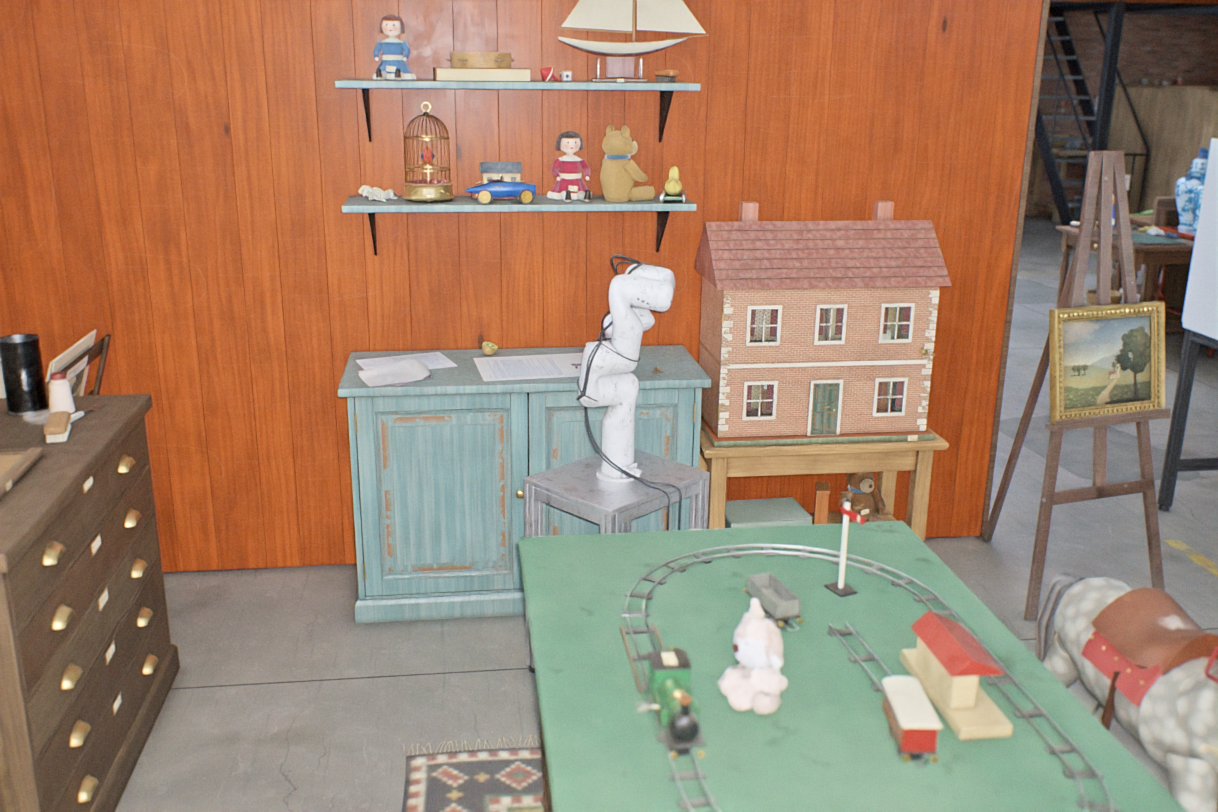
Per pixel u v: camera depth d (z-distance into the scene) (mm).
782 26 3785
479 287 3909
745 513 3992
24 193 3628
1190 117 10857
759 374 3749
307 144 3697
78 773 2567
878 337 3765
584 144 3814
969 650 1879
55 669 2442
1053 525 4577
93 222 3681
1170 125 11164
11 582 2219
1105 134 11116
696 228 3947
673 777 1720
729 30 3767
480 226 3848
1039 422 5904
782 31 3789
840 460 3863
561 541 2573
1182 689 2114
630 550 2529
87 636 2653
